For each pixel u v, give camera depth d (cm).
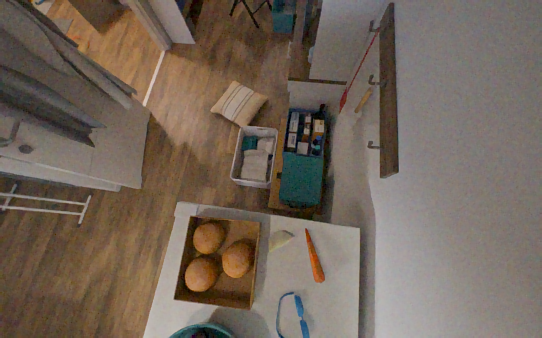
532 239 20.8
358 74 91.4
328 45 90.7
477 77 29.7
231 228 56.1
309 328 48.7
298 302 47.6
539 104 21.7
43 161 113.7
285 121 154.0
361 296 59.3
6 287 175.0
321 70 105.6
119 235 181.8
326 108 138.1
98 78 138.1
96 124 140.5
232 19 248.6
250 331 49.3
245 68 226.2
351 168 84.2
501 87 26.0
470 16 32.4
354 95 93.6
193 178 192.9
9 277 177.2
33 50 107.6
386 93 56.4
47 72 119.1
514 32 25.3
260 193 184.9
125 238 180.7
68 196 195.5
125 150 176.0
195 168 195.7
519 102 23.7
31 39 103.4
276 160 145.6
